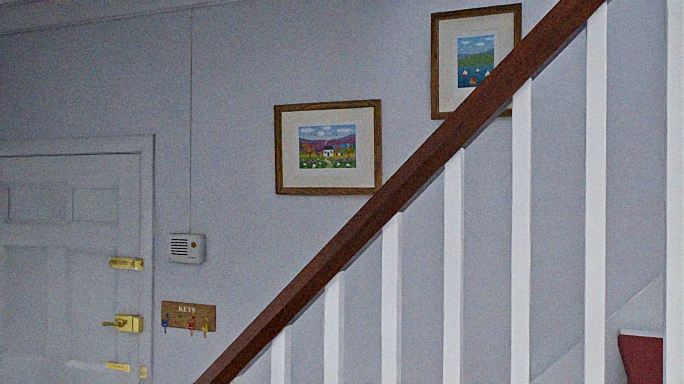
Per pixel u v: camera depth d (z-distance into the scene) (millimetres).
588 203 856
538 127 1732
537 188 1732
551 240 1716
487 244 1787
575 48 1694
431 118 1842
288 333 1062
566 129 1702
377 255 1923
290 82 2051
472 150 1806
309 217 2019
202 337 2186
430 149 928
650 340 1457
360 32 1951
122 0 2304
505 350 1764
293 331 2040
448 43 1818
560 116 1709
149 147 2267
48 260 2493
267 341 1051
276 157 2057
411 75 1883
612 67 1656
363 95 1946
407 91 1887
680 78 812
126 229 2330
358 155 1937
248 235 2113
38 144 2496
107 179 2370
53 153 2473
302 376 2025
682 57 811
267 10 2089
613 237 1652
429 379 1853
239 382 1104
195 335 2199
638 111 1630
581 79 1687
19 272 2577
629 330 1591
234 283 2134
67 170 2454
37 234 2519
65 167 2459
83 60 2423
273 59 2078
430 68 1859
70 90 2450
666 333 817
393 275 970
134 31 2321
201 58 2197
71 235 2443
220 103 2163
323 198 1999
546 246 1721
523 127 892
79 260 2442
